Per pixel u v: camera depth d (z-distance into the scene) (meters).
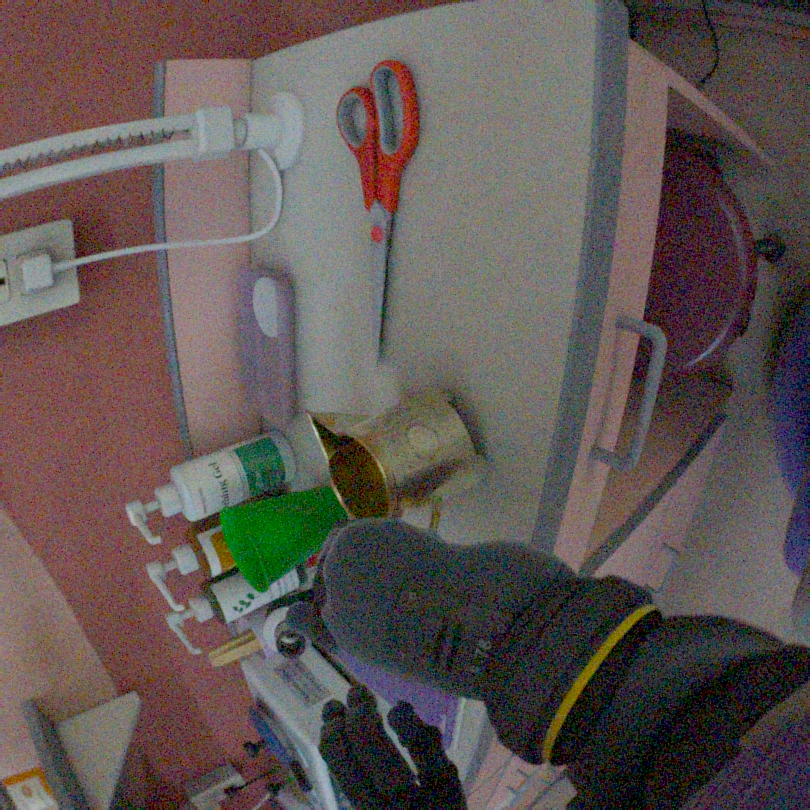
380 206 0.329
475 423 0.333
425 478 0.303
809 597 0.380
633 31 0.828
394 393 0.386
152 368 0.479
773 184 0.754
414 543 0.171
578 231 0.241
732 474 0.997
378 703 0.598
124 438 0.480
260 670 0.619
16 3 0.229
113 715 0.529
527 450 0.307
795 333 0.695
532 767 0.976
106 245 0.400
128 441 0.485
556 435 0.291
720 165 0.825
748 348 0.903
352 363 0.414
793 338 0.700
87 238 0.384
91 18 0.289
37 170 0.262
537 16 0.209
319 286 0.419
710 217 0.558
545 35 0.211
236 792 0.742
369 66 0.304
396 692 0.514
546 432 0.293
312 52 0.341
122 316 0.438
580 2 0.189
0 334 0.351
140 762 0.621
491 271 0.289
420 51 0.270
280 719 0.581
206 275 0.469
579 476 0.374
